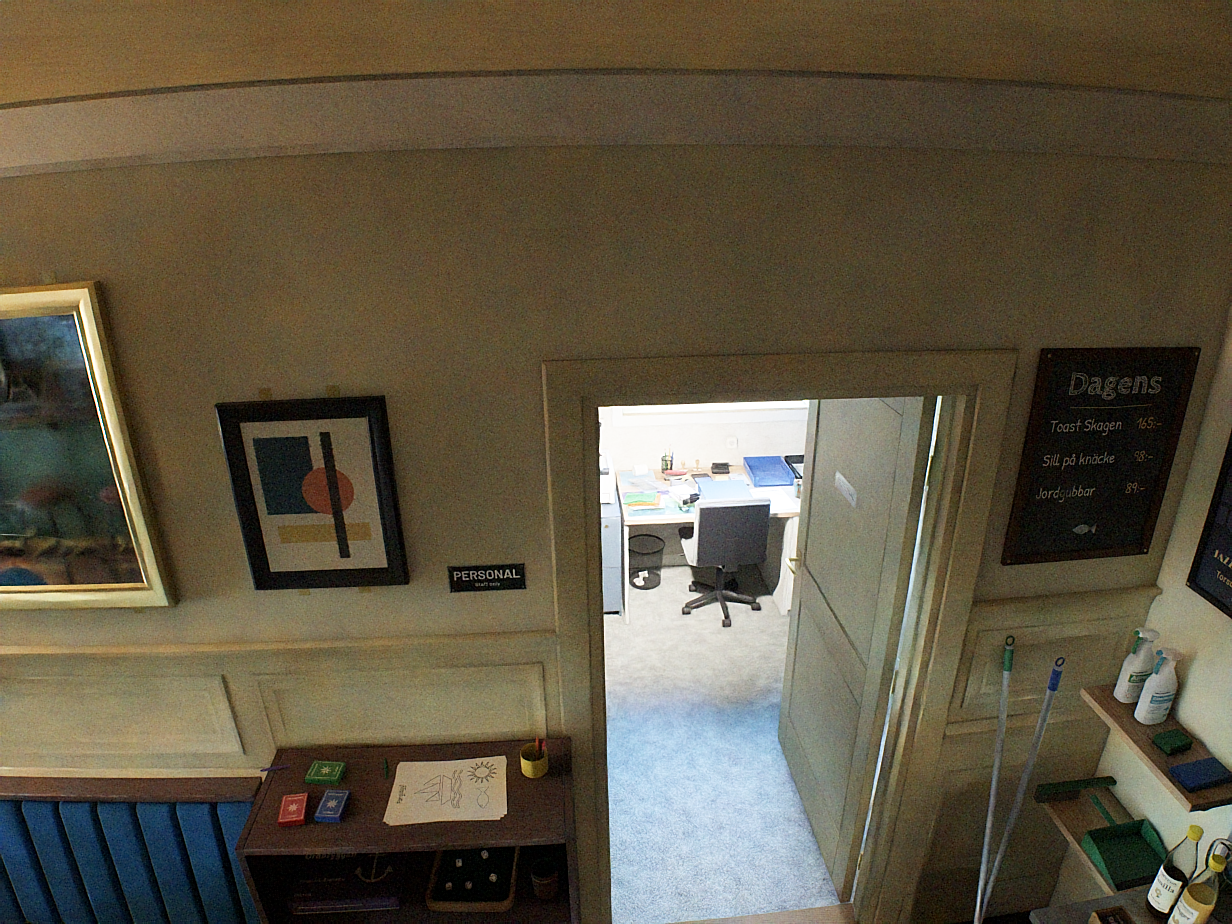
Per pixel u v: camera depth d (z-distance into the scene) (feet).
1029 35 3.111
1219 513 6.255
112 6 2.217
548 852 6.990
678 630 14.717
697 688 13.079
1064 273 5.827
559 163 5.222
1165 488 6.609
